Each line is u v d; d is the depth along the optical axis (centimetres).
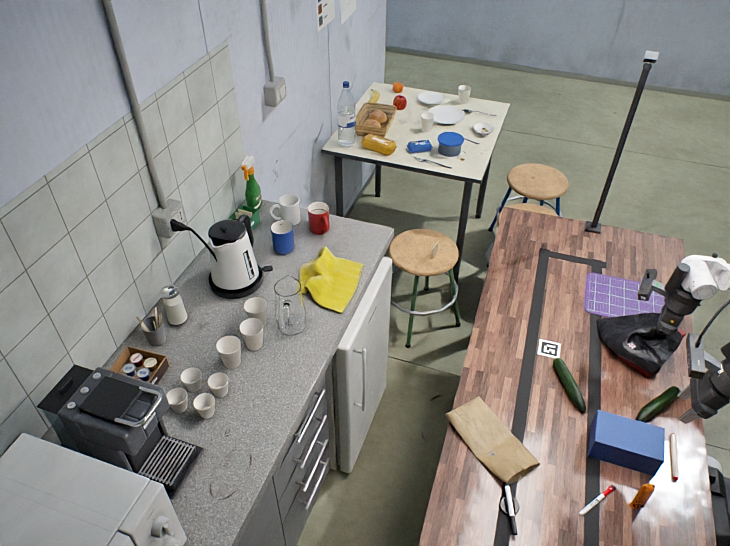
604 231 244.6
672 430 176.4
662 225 375.3
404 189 402.5
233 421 164.5
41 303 149.2
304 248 218.1
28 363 149.8
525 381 189.1
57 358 159.2
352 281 204.5
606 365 194.0
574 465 168.0
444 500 160.3
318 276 202.2
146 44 164.4
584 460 169.2
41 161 139.6
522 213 253.2
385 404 276.7
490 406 182.3
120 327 182.1
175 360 180.0
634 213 384.2
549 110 484.3
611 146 444.1
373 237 222.9
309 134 289.0
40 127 137.1
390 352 299.4
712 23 465.0
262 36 223.8
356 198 387.9
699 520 156.7
